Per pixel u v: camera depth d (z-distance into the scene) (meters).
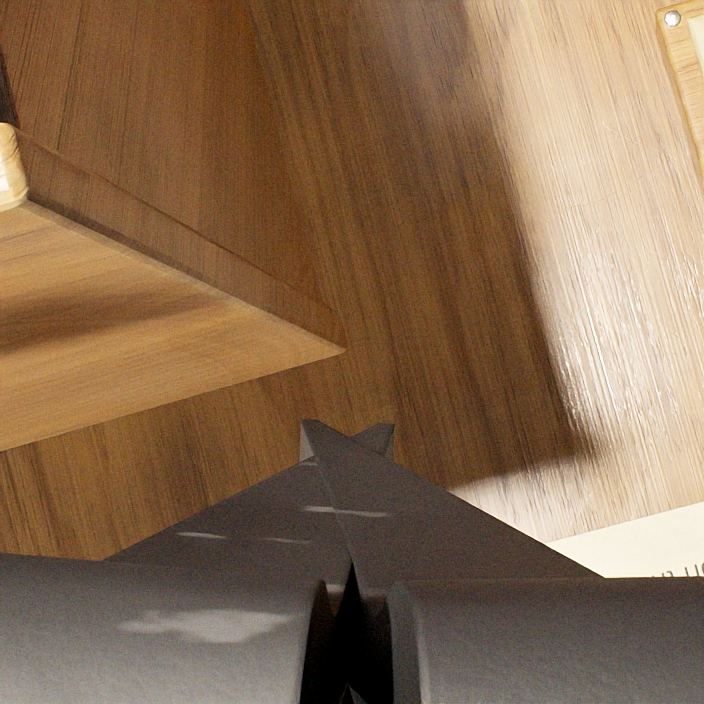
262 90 0.456
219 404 0.611
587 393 0.588
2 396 0.376
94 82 0.287
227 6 0.438
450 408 0.596
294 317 0.388
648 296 0.586
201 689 0.086
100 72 0.293
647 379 0.584
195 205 0.337
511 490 0.590
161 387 0.428
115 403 0.435
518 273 0.595
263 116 0.446
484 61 0.603
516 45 0.601
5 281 0.265
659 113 0.590
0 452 0.625
